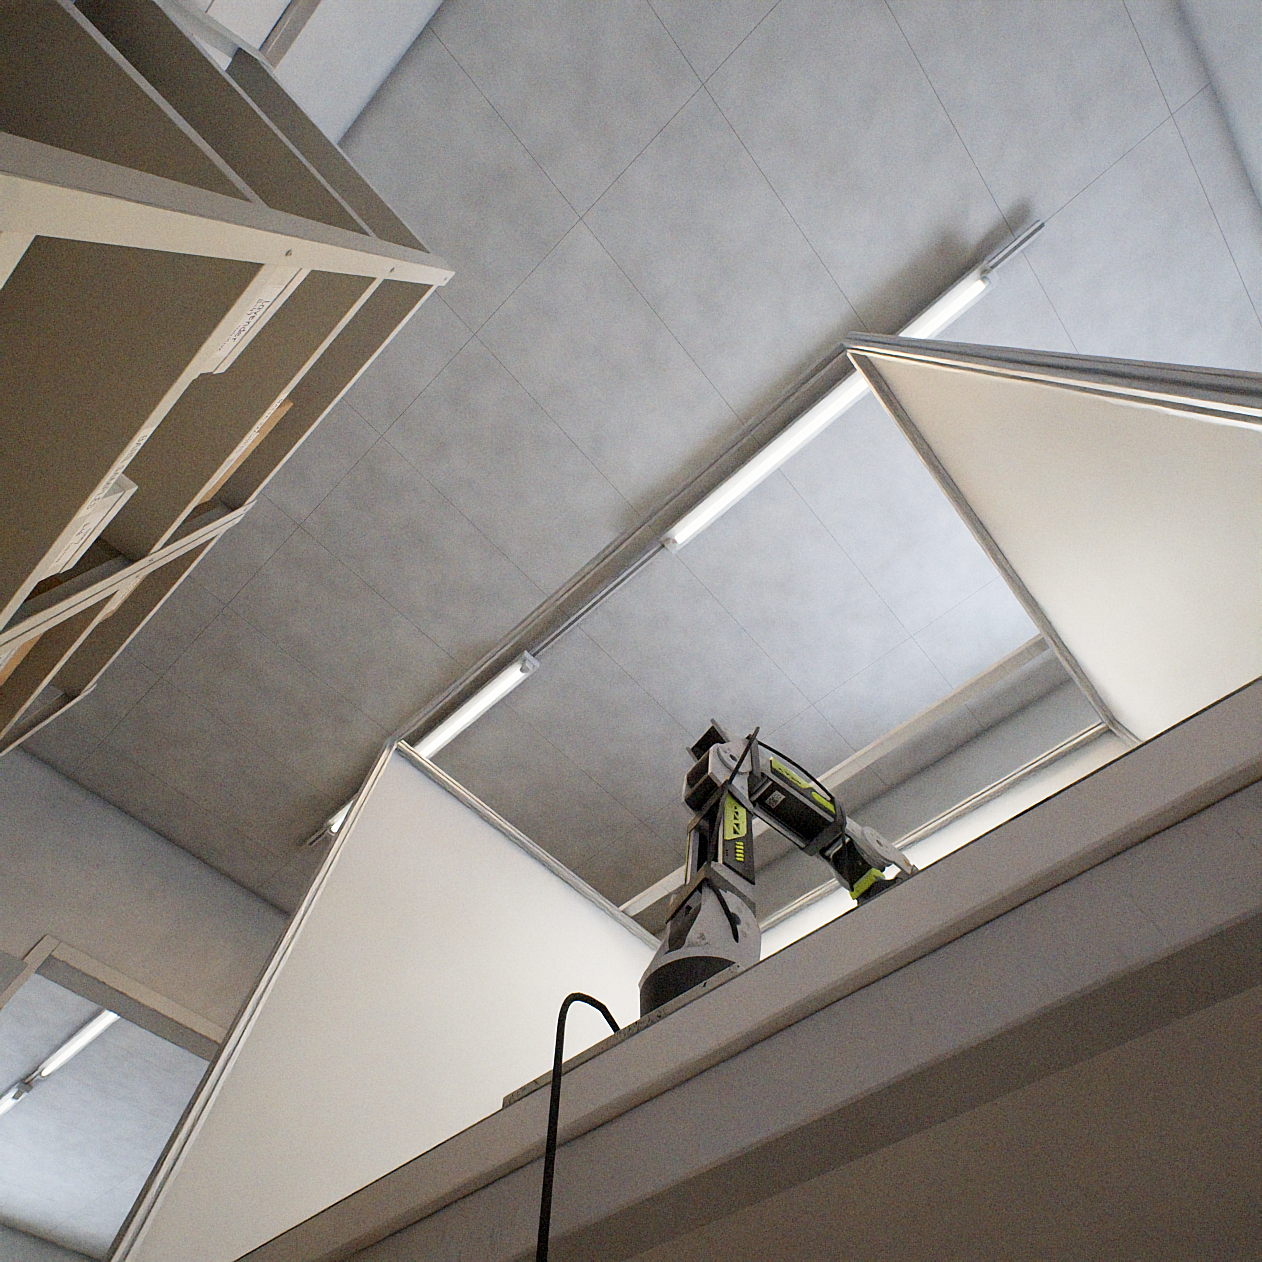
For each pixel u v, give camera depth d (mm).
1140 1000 254
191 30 981
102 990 2450
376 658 2528
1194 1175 392
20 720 2651
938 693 2602
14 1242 4438
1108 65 1742
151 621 2457
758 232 1909
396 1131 952
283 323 970
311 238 683
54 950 2377
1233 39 1635
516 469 2210
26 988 3376
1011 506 992
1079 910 273
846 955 321
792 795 879
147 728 2669
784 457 2120
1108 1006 256
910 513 2279
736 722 2661
